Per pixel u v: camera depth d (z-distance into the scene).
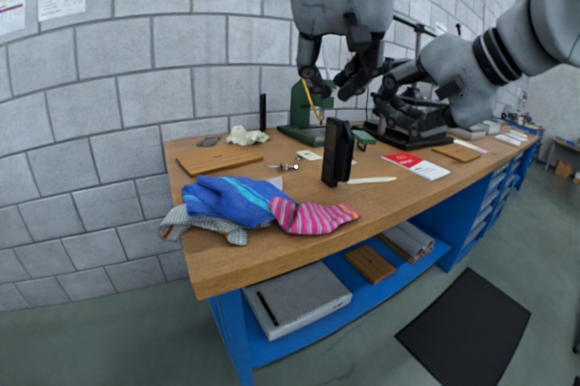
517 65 0.135
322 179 0.612
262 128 1.041
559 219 1.714
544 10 0.080
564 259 1.164
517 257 1.331
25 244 0.795
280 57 1.060
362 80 0.299
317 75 0.309
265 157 0.773
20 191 0.715
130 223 1.052
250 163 0.724
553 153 3.492
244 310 0.939
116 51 0.737
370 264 1.154
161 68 0.857
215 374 0.826
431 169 0.707
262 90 1.092
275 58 1.051
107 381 0.690
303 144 0.912
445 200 1.291
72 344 0.795
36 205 0.776
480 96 0.190
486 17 1.776
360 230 0.448
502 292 1.073
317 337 0.822
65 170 0.806
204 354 0.910
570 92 2.753
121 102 0.829
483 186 1.045
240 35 0.935
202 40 0.877
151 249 1.153
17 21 0.467
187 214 0.445
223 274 0.333
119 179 0.945
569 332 0.624
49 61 0.613
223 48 0.930
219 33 0.894
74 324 0.900
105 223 0.982
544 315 0.813
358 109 1.417
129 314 1.044
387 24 0.207
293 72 1.122
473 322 0.944
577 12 0.059
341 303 0.919
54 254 0.890
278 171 0.672
